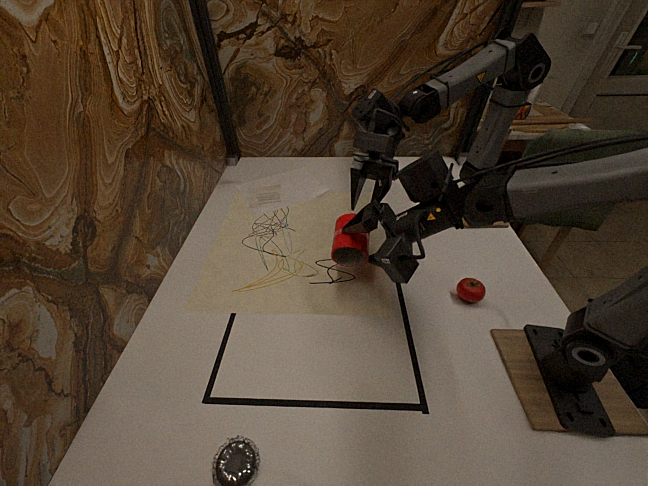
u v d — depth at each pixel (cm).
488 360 55.9
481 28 88.0
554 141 113.0
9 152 38.1
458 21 87.1
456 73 60.3
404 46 92.1
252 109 108.0
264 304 66.8
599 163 34.0
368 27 89.2
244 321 63.7
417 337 59.8
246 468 42.2
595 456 44.5
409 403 50.7
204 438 47.7
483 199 42.7
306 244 81.3
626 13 171.3
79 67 48.4
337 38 91.6
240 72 99.6
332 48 93.5
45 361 43.3
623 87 198.2
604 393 49.9
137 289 63.6
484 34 89.0
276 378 54.5
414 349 57.9
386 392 52.1
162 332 62.3
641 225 207.2
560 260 185.0
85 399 50.5
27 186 40.4
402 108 64.2
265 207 94.8
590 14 172.1
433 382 53.2
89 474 44.7
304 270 74.2
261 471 44.3
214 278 73.1
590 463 43.9
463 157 108.8
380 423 48.6
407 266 47.2
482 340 58.9
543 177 36.7
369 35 90.6
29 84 40.5
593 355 43.2
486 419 48.6
